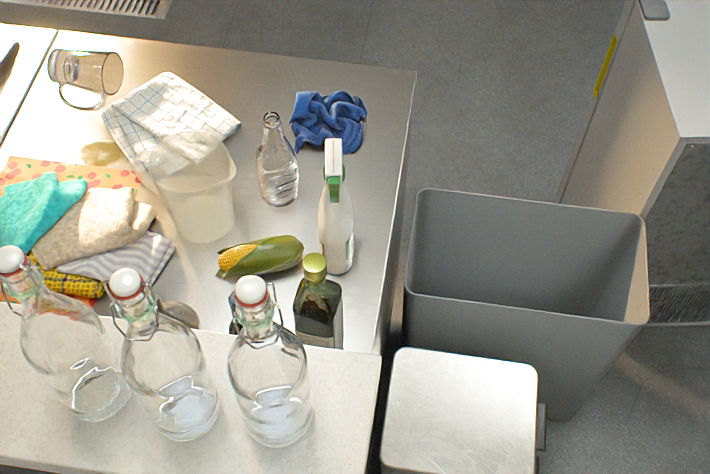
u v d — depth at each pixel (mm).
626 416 2159
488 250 1963
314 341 1155
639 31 1782
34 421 959
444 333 1789
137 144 1490
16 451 939
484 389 1649
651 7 1769
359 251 1381
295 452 939
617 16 3009
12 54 1636
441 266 2054
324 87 1589
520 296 2114
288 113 1552
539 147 2664
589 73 2849
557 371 1870
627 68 1861
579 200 2259
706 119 1605
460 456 1573
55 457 935
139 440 946
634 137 1826
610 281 1952
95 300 1327
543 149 2660
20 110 1554
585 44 2928
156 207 1430
